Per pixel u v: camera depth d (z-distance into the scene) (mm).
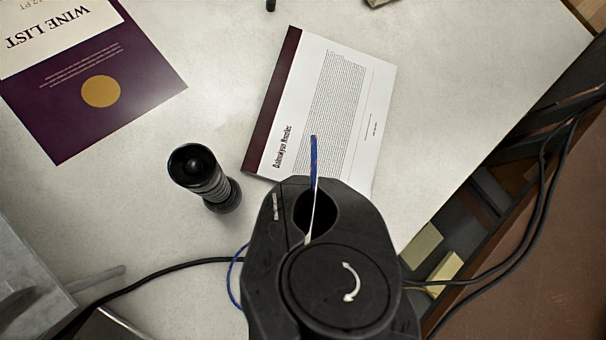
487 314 444
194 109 420
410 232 447
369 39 510
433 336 412
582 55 643
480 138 512
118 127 393
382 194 451
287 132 426
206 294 371
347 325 81
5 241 218
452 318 431
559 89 719
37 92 382
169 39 435
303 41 465
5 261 216
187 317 362
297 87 445
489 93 539
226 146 418
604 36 643
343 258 105
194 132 413
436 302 540
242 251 391
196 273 374
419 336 93
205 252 382
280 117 429
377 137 455
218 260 376
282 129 425
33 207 354
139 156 391
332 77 461
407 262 1120
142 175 386
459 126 509
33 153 366
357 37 505
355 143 444
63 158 371
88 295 346
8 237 219
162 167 394
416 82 510
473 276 453
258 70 454
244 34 462
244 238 395
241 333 370
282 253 105
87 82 397
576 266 495
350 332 79
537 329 455
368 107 463
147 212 378
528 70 571
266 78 453
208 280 375
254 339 87
